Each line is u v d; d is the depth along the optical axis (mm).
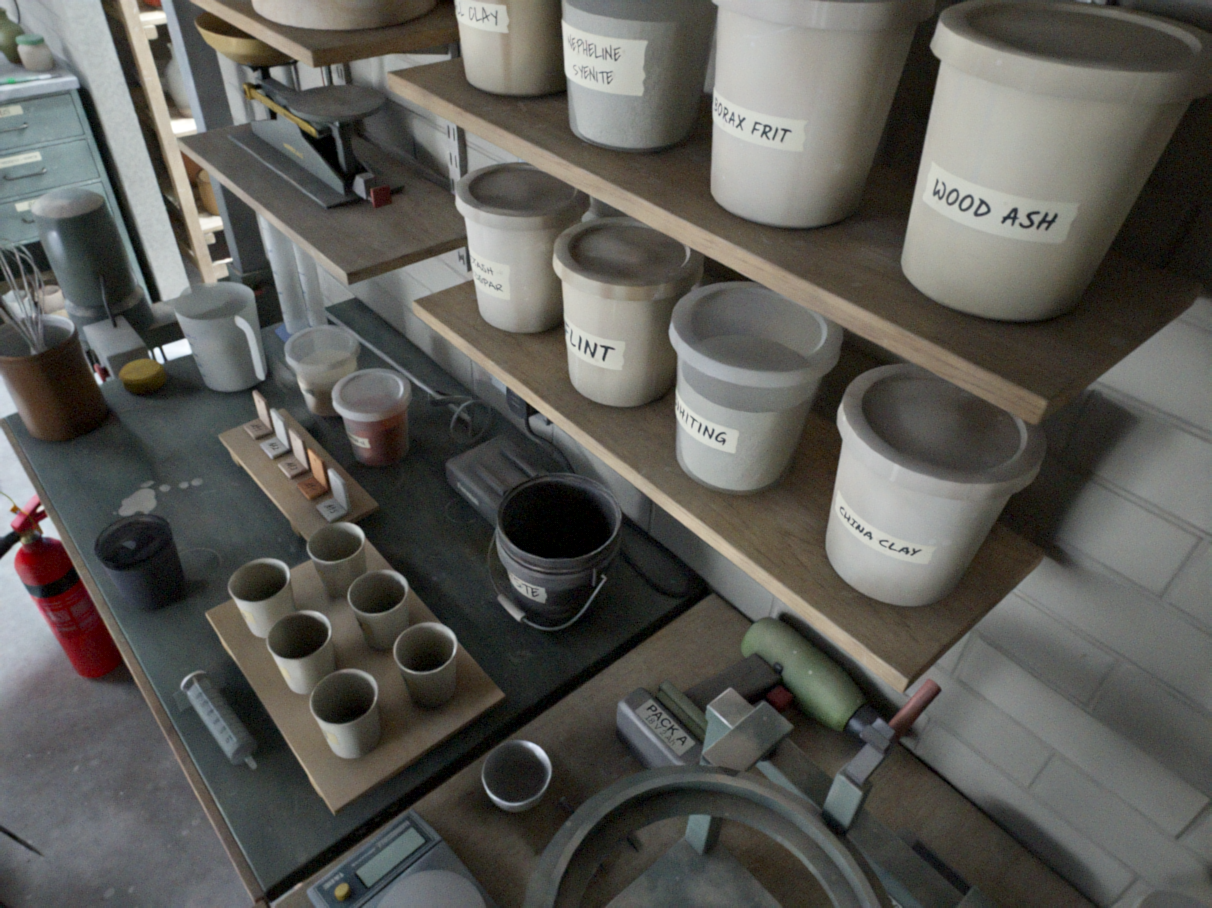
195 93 1669
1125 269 577
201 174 3326
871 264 572
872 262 574
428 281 1466
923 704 598
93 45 2665
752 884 857
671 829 919
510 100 796
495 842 902
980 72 440
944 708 932
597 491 1115
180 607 1125
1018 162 455
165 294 3201
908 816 939
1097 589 732
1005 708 865
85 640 1998
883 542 642
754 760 663
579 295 797
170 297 3219
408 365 1561
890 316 521
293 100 1153
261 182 1261
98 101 2749
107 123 2796
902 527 624
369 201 1224
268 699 995
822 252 583
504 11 747
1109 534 704
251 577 1062
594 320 804
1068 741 822
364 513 1234
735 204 612
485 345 952
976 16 489
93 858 1758
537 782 951
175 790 1873
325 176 1229
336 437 1399
